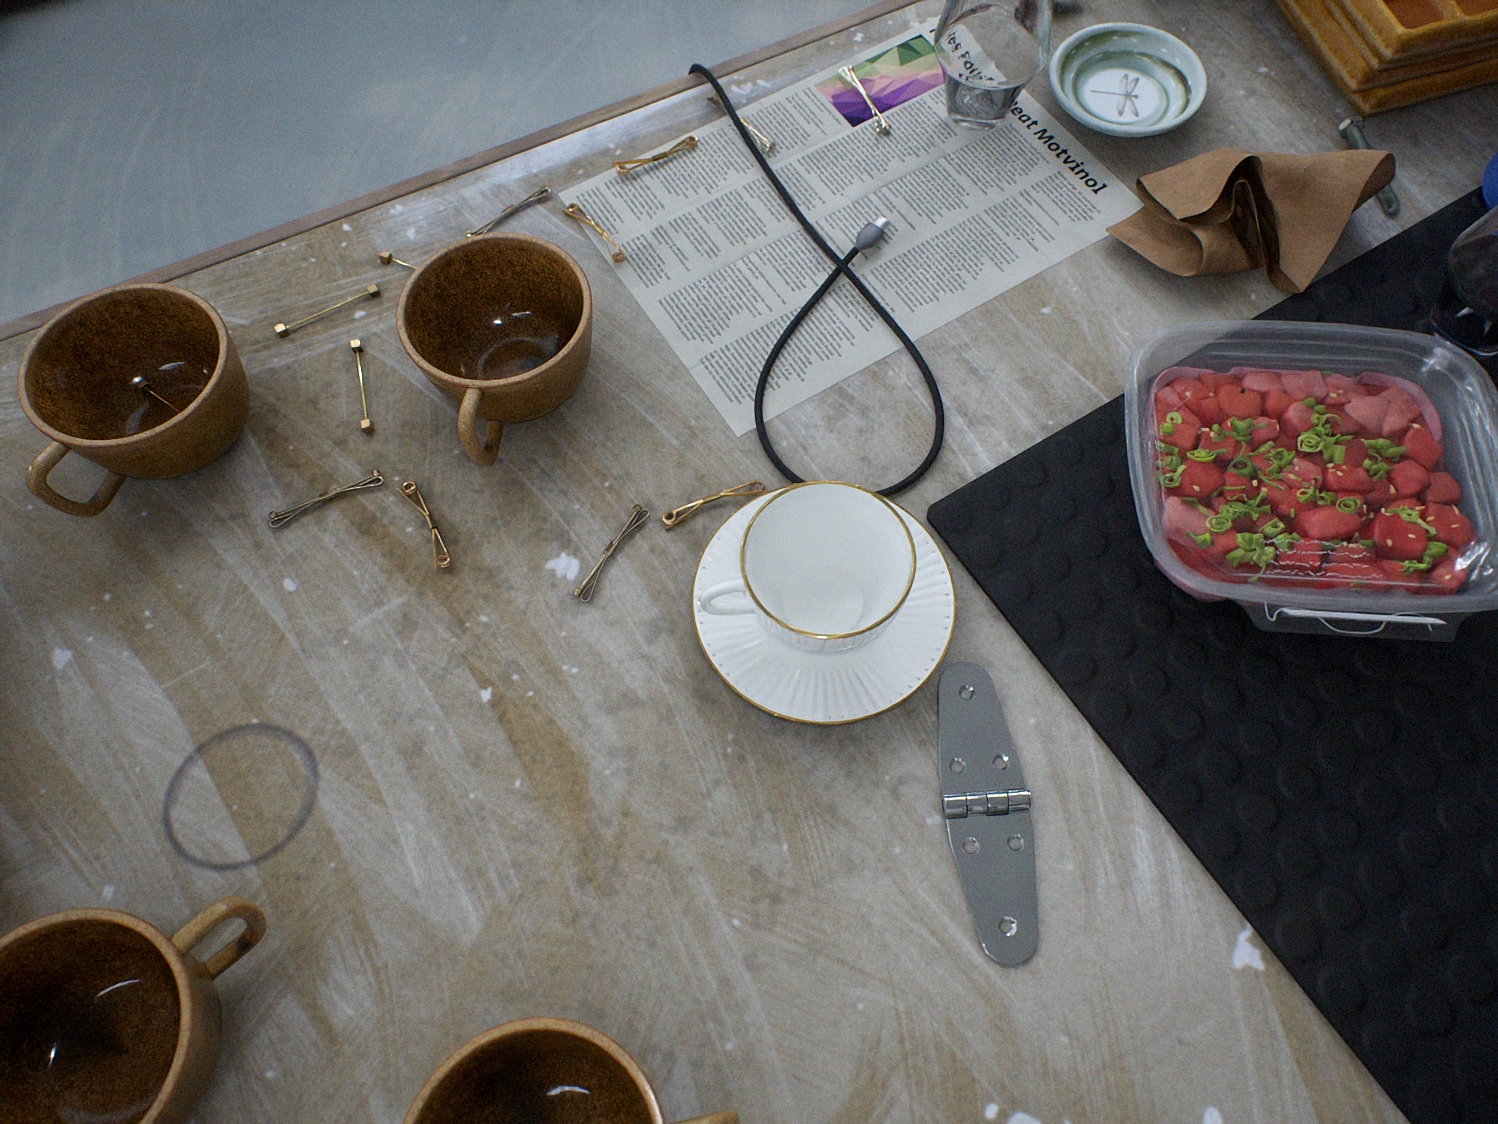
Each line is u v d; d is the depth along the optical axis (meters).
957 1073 0.452
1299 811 0.495
